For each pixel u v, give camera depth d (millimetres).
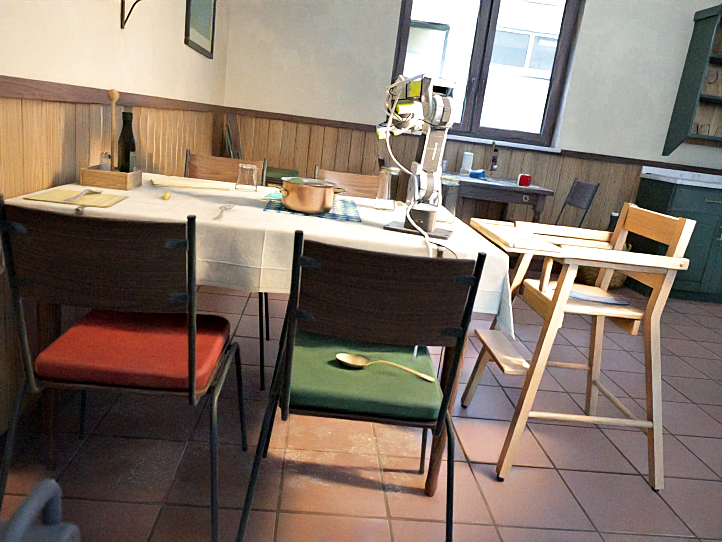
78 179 1828
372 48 4293
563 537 1555
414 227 1552
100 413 1869
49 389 1488
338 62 4304
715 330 3752
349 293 1037
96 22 1838
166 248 1029
